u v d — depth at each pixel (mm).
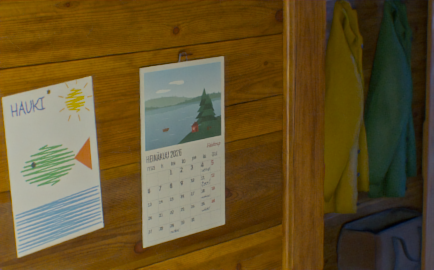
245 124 2670
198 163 2551
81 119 2309
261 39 2686
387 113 5281
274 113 2740
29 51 2201
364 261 5043
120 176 2411
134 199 2447
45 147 2252
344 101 5003
